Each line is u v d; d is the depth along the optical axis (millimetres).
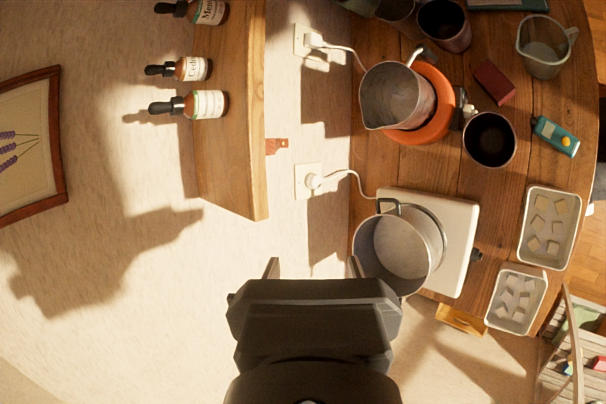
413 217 432
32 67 98
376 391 78
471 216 411
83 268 246
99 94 202
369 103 401
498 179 398
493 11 260
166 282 365
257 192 248
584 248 747
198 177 353
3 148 102
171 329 386
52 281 203
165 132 301
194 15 168
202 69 232
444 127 372
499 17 259
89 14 127
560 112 260
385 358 109
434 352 1020
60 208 203
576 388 347
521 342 956
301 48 417
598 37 318
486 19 280
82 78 171
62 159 189
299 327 125
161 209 332
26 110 116
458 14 271
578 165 265
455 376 865
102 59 181
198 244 398
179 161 333
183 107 201
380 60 484
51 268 201
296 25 385
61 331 215
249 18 171
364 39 486
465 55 350
